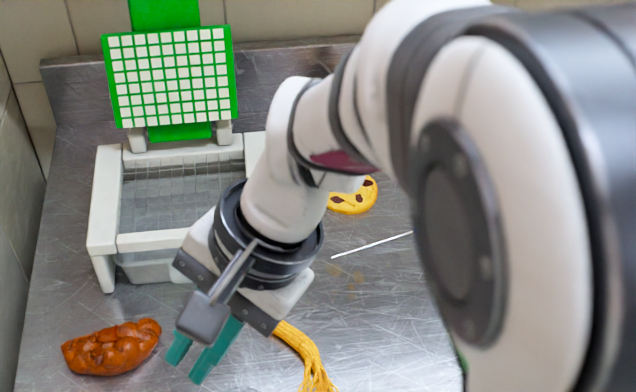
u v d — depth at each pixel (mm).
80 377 732
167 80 772
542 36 107
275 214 423
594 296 99
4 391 844
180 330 389
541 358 106
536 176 99
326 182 388
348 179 388
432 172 127
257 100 1021
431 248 135
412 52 176
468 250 117
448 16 178
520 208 102
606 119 96
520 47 108
